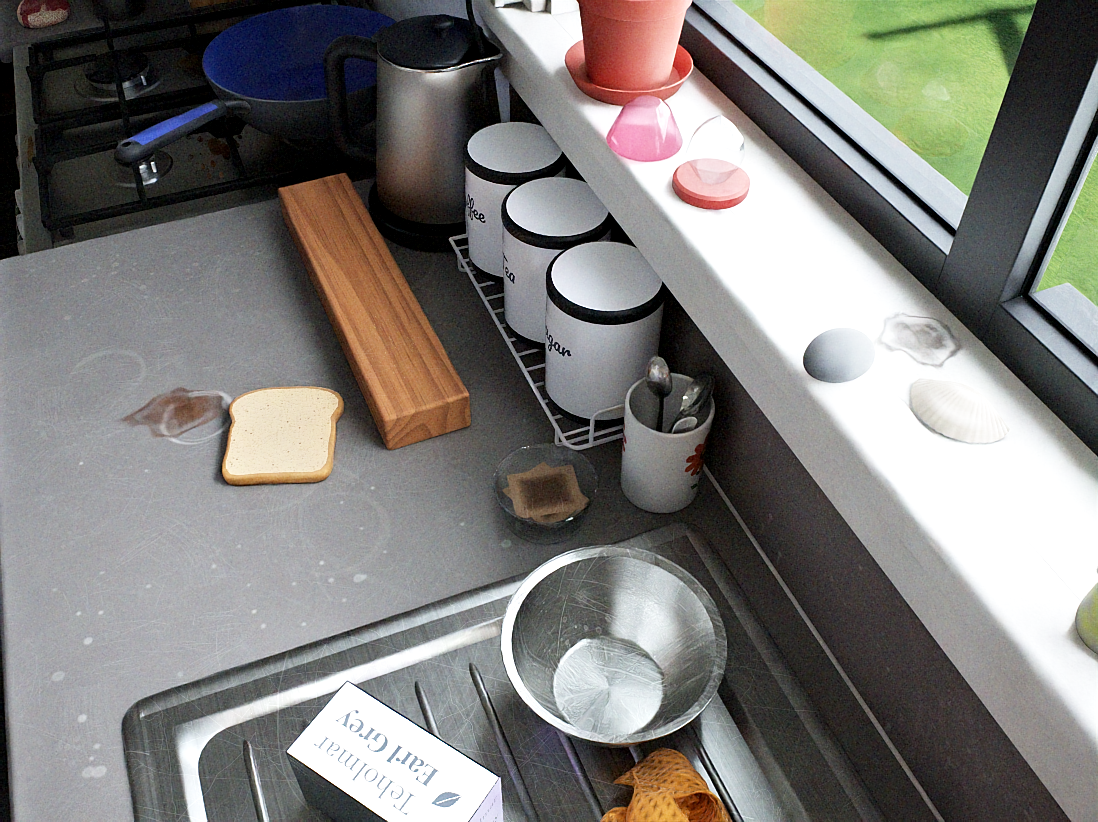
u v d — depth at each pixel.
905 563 0.622
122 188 1.330
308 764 0.659
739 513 0.900
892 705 0.738
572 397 0.919
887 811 0.718
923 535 0.580
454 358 1.043
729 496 0.911
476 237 1.057
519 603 0.756
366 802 0.642
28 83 1.510
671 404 0.898
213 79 1.345
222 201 1.310
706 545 0.876
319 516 0.899
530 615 0.773
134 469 0.934
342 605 0.835
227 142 1.368
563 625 0.803
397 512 0.903
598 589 0.805
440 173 1.108
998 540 0.571
